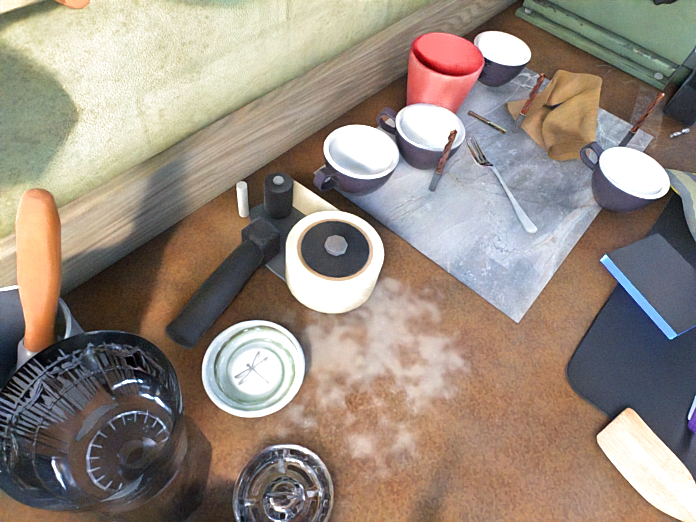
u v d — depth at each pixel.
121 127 0.465
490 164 0.680
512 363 0.517
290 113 0.609
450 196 0.647
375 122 0.717
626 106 0.827
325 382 0.478
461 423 0.472
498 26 0.928
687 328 0.550
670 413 0.502
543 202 0.663
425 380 0.493
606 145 0.755
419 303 0.545
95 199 0.459
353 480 0.430
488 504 0.433
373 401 0.473
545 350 0.531
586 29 0.910
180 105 0.506
